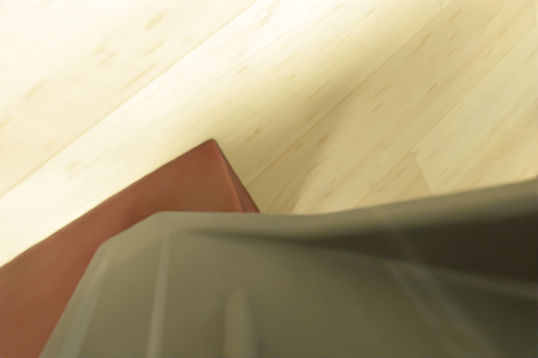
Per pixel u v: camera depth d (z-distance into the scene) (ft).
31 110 0.203
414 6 0.329
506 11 0.404
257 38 0.259
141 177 0.249
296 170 0.321
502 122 0.483
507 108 0.478
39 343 0.168
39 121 0.207
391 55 0.334
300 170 0.324
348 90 0.321
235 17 0.246
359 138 0.350
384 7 0.311
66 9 0.196
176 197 0.219
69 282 0.193
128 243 0.173
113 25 0.210
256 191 0.306
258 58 0.265
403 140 0.386
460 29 0.373
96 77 0.214
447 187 0.466
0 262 0.221
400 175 0.404
